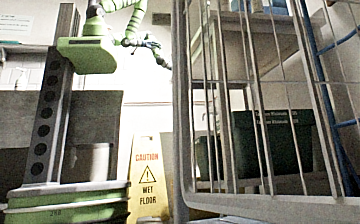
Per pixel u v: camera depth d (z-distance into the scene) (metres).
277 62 1.868
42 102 1.824
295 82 0.625
